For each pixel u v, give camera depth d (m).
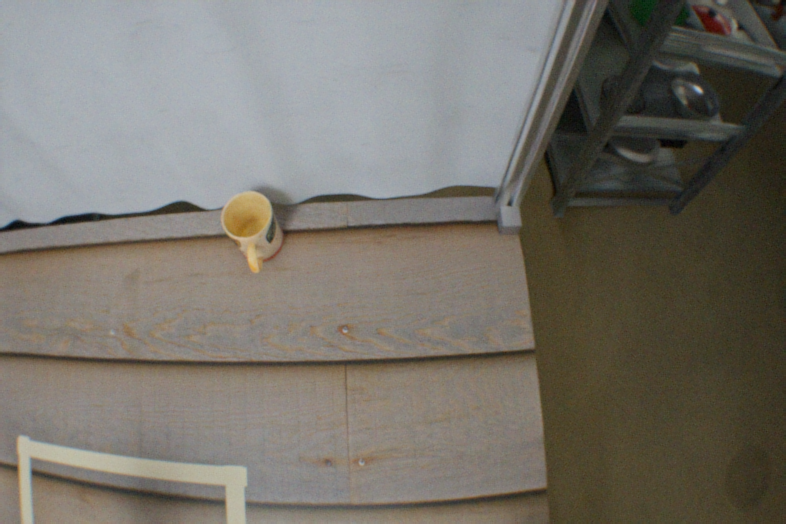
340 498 0.717
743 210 1.907
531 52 0.586
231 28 0.509
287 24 0.523
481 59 0.609
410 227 0.889
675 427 1.562
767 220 1.891
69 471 0.707
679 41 1.103
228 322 0.822
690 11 1.098
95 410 0.754
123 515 0.685
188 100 0.630
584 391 1.625
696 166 1.987
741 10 1.176
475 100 0.691
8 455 0.704
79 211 0.895
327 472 0.733
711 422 1.561
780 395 1.582
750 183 1.965
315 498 0.716
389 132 0.724
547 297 1.754
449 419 0.766
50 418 0.742
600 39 1.598
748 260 1.813
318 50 0.566
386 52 0.568
